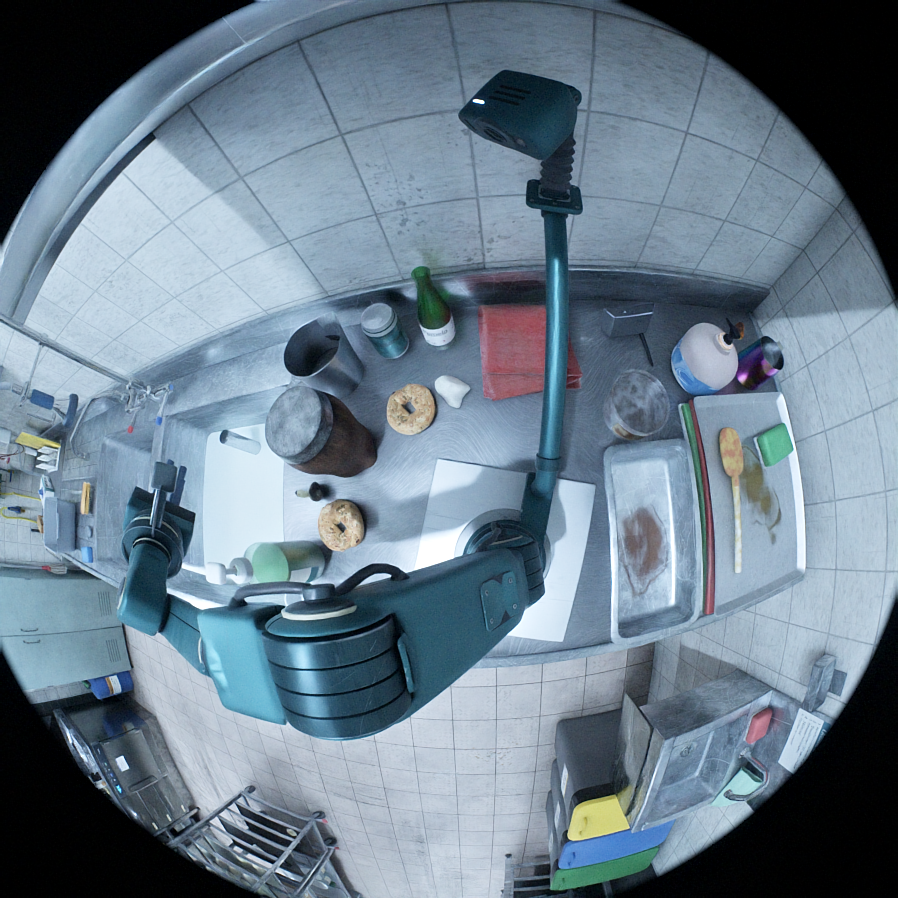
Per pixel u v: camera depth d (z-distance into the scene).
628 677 1.118
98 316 0.413
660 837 0.340
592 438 0.540
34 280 0.083
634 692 1.087
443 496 0.550
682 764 0.424
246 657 0.109
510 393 0.565
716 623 0.706
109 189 0.177
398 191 0.361
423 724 1.226
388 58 0.156
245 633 0.112
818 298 0.278
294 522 0.598
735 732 0.346
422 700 0.127
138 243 0.303
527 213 0.404
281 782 1.190
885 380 0.142
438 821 1.018
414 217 0.414
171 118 0.138
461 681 1.260
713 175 0.235
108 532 0.799
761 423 0.433
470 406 0.589
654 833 0.362
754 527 0.399
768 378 0.423
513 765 1.088
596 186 0.331
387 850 0.953
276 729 1.303
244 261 0.440
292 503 0.607
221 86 0.131
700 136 0.182
